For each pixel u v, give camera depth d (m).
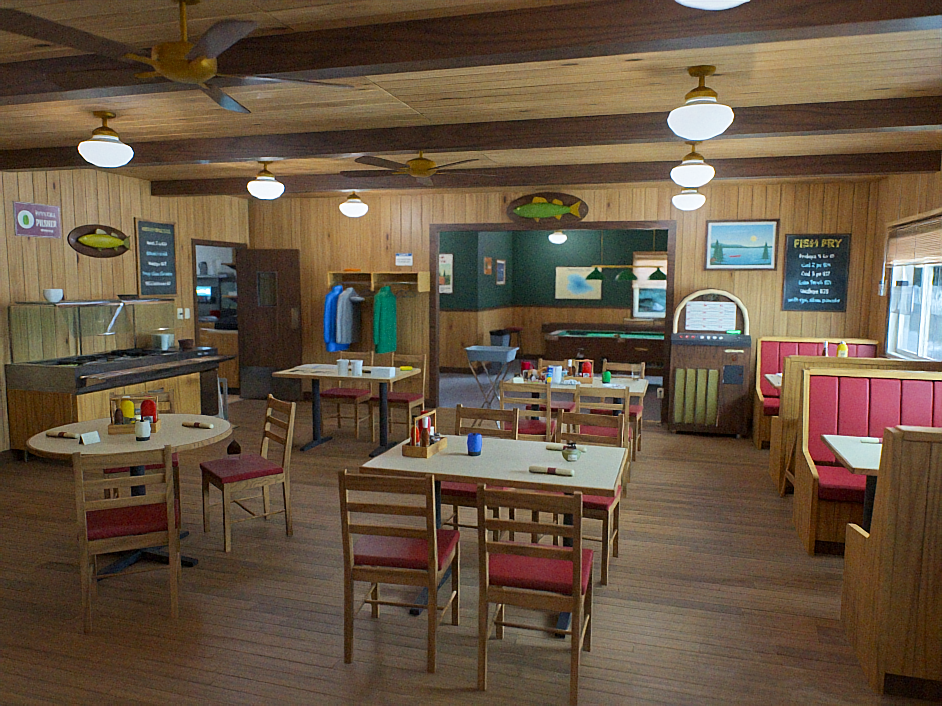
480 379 11.265
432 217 8.459
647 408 8.815
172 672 2.833
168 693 2.690
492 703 2.644
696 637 3.147
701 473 5.844
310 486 5.387
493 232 12.527
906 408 4.310
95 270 6.805
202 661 2.917
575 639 2.616
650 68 3.382
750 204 7.432
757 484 5.539
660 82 3.618
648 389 10.368
